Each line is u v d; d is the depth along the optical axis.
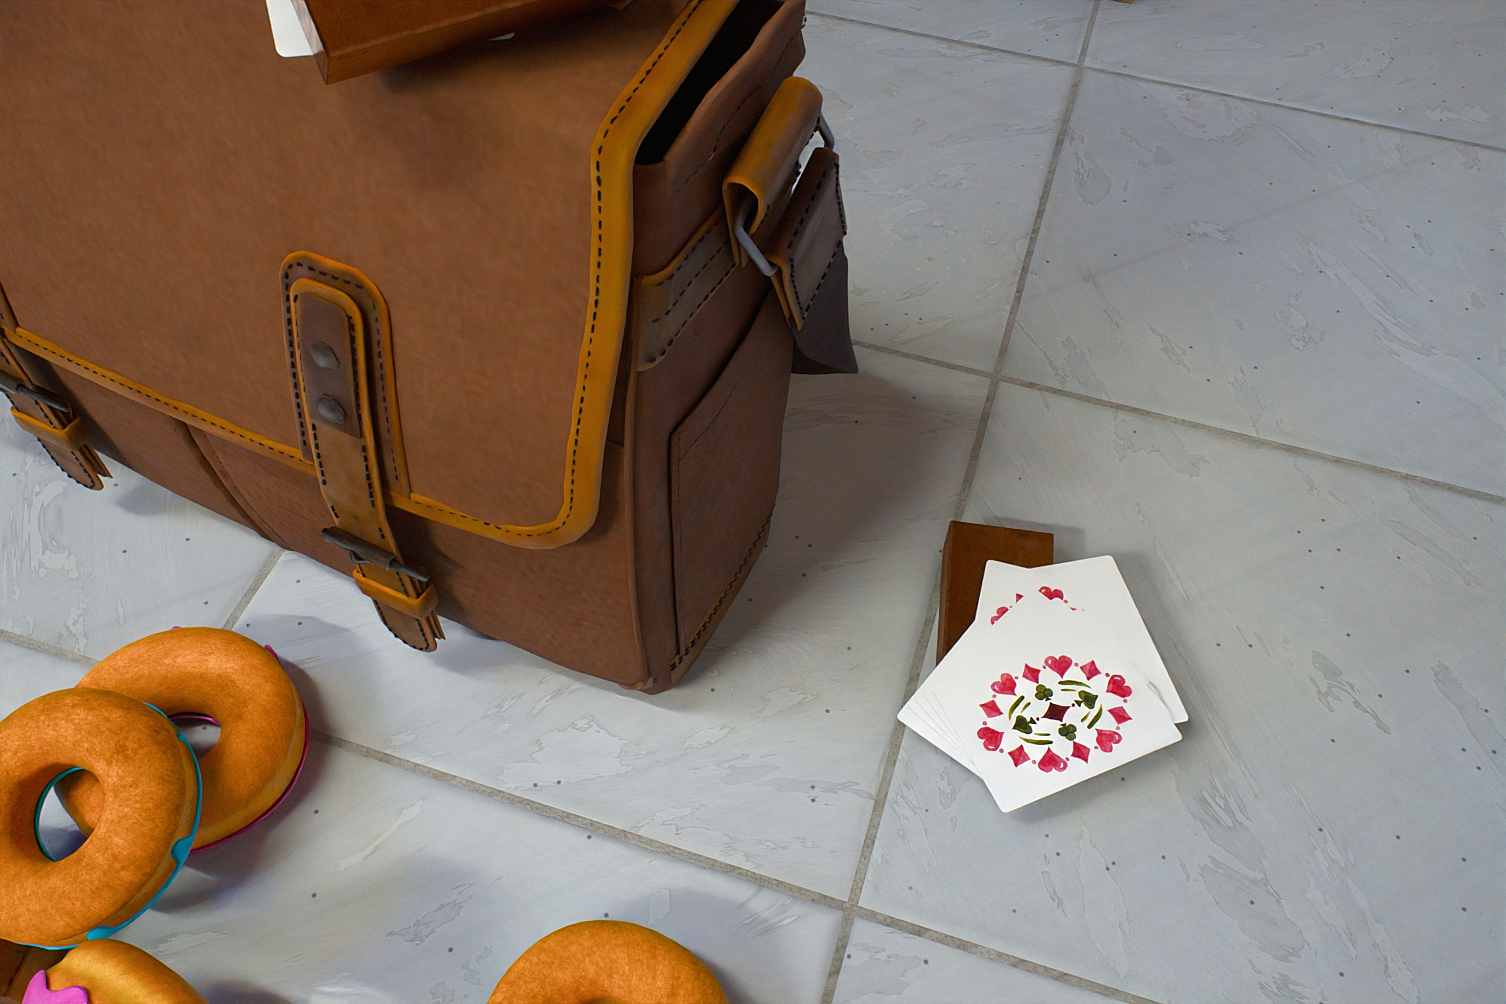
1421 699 0.581
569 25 0.361
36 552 0.614
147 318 0.460
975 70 0.880
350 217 0.388
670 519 0.464
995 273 0.752
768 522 0.603
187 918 0.507
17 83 0.422
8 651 0.581
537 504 0.433
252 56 0.368
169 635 0.545
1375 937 0.513
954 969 0.502
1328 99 0.867
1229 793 0.551
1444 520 0.645
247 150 0.390
